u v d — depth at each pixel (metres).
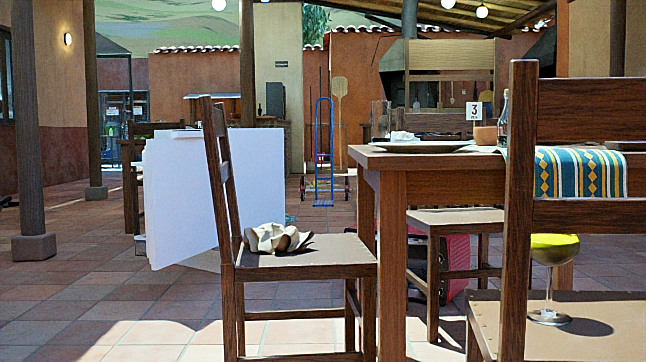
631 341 0.887
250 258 1.521
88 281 2.970
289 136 9.788
